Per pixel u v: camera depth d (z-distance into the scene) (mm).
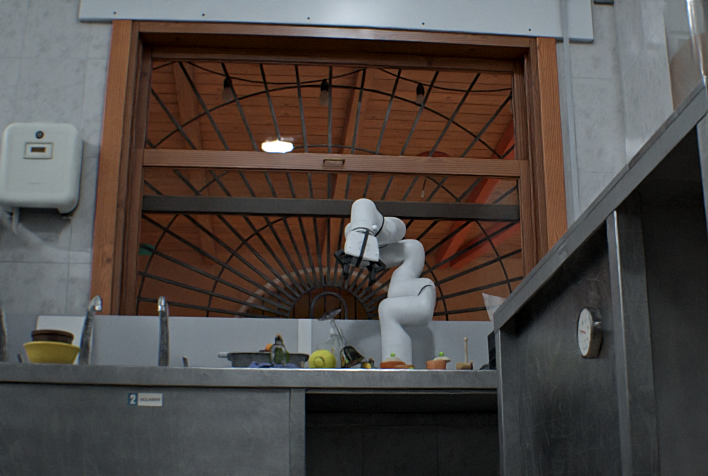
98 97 3731
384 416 3506
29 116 3665
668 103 3616
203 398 2781
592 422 1670
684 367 1497
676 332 1509
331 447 3547
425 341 3666
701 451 1467
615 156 4030
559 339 1871
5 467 2633
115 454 2698
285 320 3599
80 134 3588
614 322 1470
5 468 2632
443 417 3540
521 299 2001
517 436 2138
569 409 1798
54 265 3540
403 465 3574
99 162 3668
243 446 2766
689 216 1563
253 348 3553
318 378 2834
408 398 3239
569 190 3957
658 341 1500
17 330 3420
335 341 3610
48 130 3536
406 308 3448
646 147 1353
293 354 3414
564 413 1828
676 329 1510
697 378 1496
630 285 1454
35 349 2721
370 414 3499
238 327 3563
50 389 2711
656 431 1404
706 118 1170
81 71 3746
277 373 2817
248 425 2783
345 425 3487
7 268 3506
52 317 3442
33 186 3475
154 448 2721
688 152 1335
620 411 1435
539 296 2014
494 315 2227
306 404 3308
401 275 3615
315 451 3534
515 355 2184
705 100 1169
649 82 3801
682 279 1533
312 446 3537
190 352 3510
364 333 3635
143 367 2756
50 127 3541
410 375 2880
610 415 1584
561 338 1858
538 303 2020
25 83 3695
